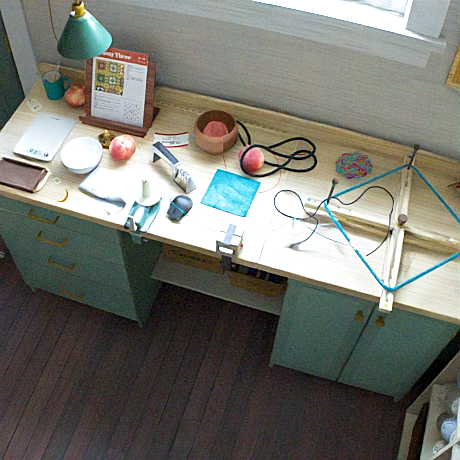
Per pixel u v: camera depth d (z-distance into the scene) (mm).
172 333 2634
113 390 2471
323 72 1920
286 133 2140
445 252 1839
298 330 2142
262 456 2319
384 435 2368
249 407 2441
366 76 1874
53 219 2065
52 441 2328
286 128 2133
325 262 1824
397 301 1747
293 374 2530
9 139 2108
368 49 1765
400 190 1923
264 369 2542
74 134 2123
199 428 2384
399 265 1821
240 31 1892
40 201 1944
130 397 2455
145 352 2578
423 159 2028
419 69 1778
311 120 2112
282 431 2381
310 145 2108
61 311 2683
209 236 1873
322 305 1946
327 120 2087
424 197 1982
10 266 2816
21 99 2500
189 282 2537
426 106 1885
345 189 1903
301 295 1936
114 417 2401
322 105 2038
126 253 2139
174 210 1892
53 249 2258
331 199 1967
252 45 1924
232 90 2117
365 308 1880
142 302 2529
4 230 2271
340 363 2261
